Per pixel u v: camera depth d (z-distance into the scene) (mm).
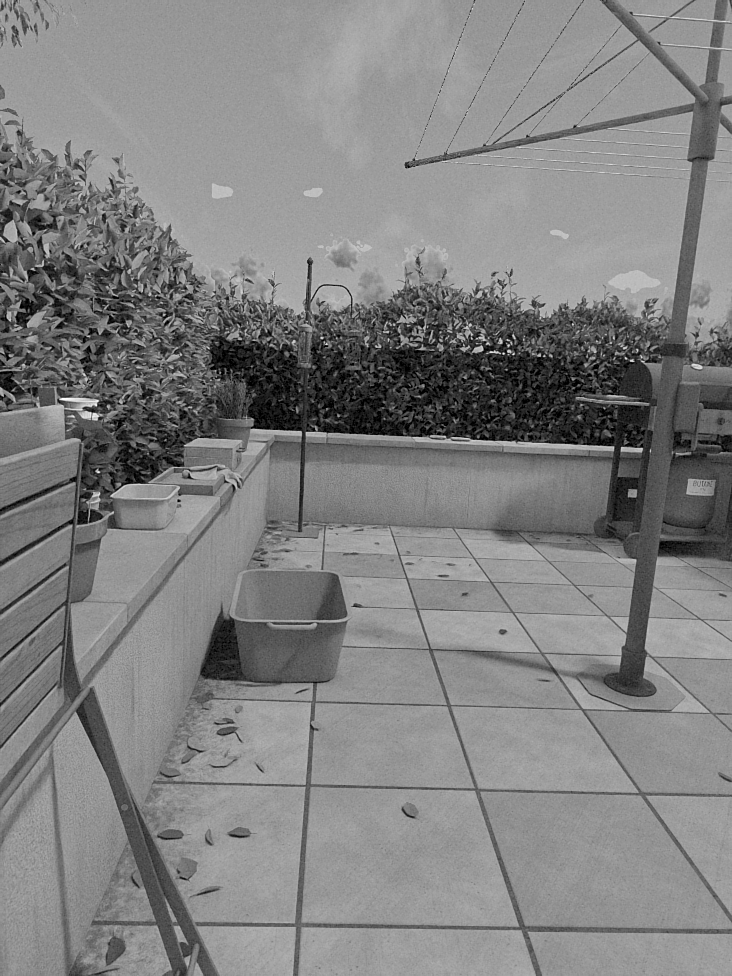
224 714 1913
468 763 1742
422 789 1624
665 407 2030
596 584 3305
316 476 4227
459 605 2907
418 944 1183
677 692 2188
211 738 1789
